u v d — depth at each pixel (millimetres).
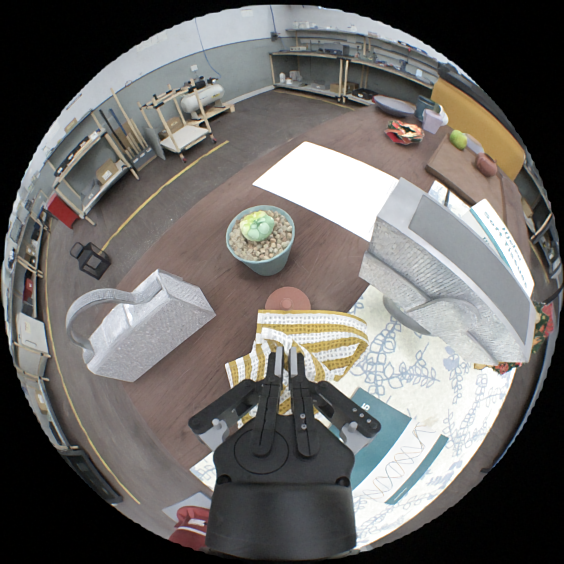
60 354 1028
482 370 211
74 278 1305
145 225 1378
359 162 395
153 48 615
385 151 413
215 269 323
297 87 2103
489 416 171
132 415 864
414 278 147
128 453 750
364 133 449
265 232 229
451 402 205
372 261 168
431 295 145
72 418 797
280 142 1598
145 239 1322
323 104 1959
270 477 72
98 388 926
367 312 274
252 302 298
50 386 893
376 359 250
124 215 1479
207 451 220
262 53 1637
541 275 859
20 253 1199
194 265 330
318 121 1741
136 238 1341
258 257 245
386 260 158
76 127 778
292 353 171
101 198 1710
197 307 253
